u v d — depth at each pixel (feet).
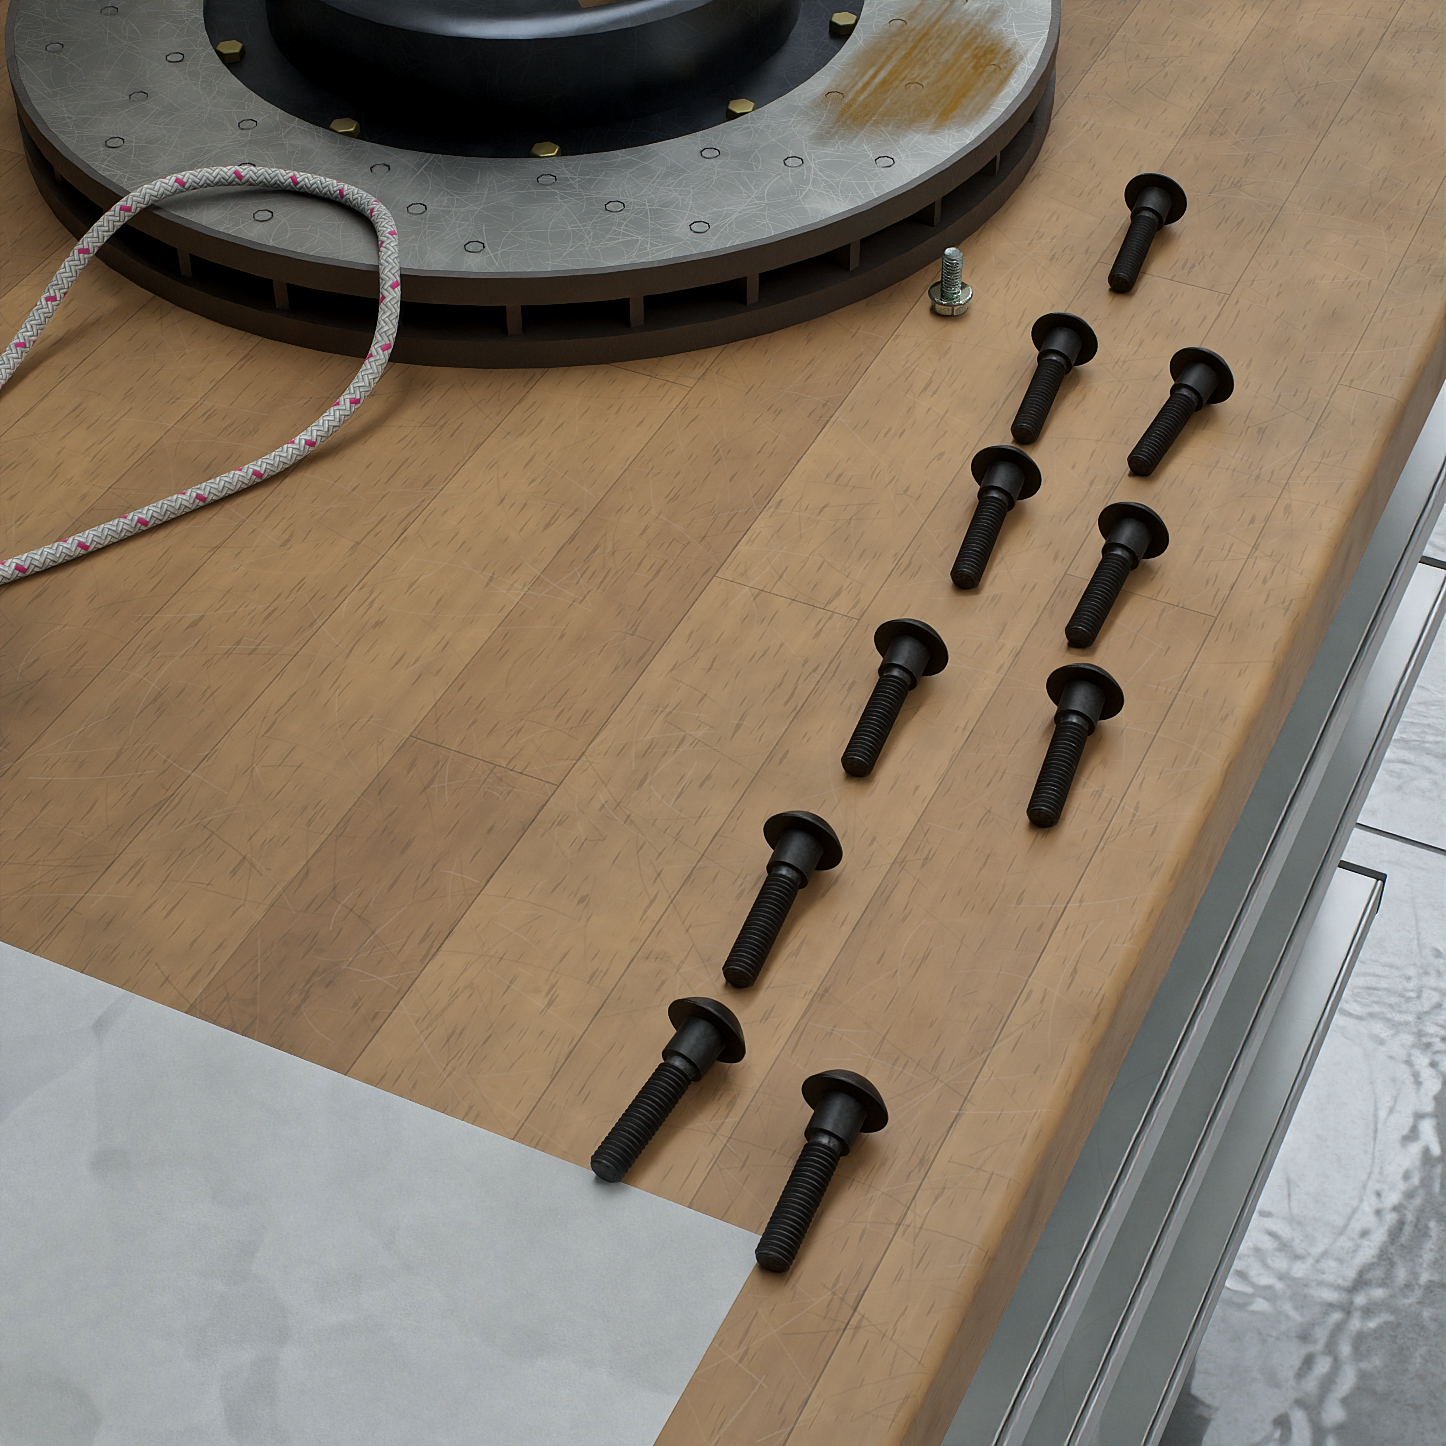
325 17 2.605
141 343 2.507
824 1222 1.778
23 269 2.598
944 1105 1.849
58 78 2.669
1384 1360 5.142
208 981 1.934
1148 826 2.042
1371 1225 5.372
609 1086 1.863
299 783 2.081
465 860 2.020
